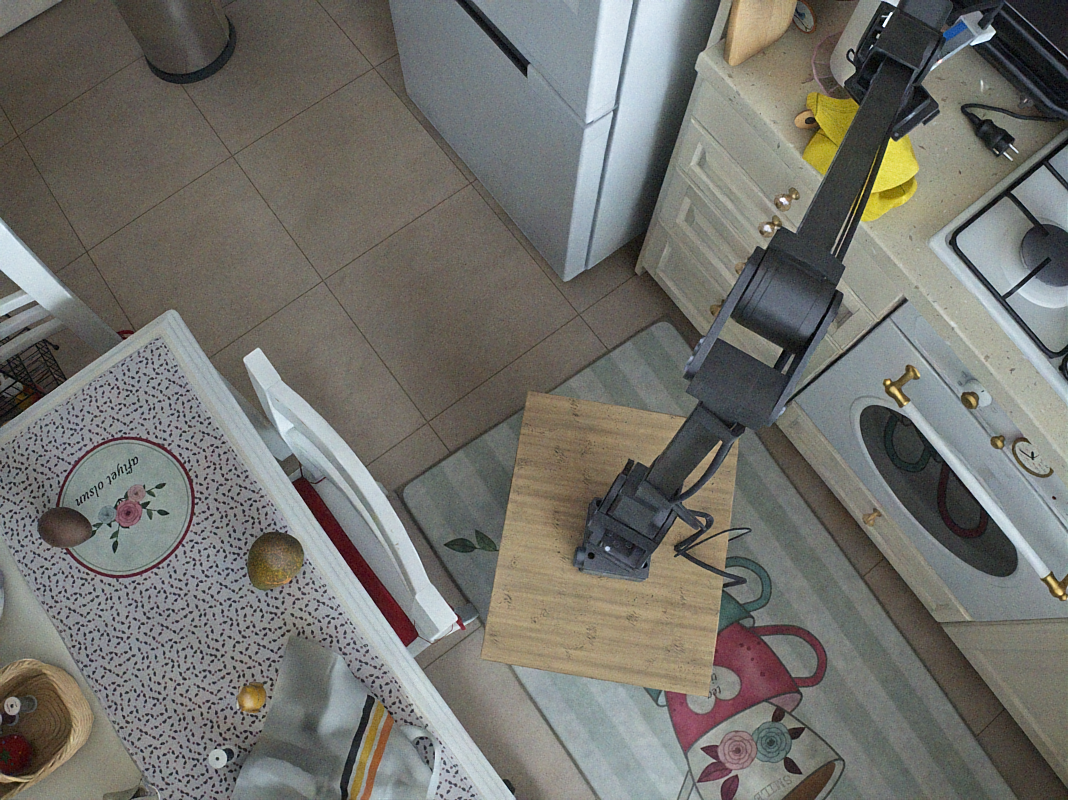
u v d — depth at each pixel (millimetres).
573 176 1575
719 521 1170
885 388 1303
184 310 2060
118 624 1139
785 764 1799
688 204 1625
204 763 1093
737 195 1443
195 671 1125
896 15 833
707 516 1088
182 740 1100
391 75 2249
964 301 1128
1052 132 1207
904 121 1001
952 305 1126
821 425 1705
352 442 1979
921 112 999
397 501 1945
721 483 1184
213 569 1162
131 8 1950
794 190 1283
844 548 1932
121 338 1538
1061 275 1111
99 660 1124
